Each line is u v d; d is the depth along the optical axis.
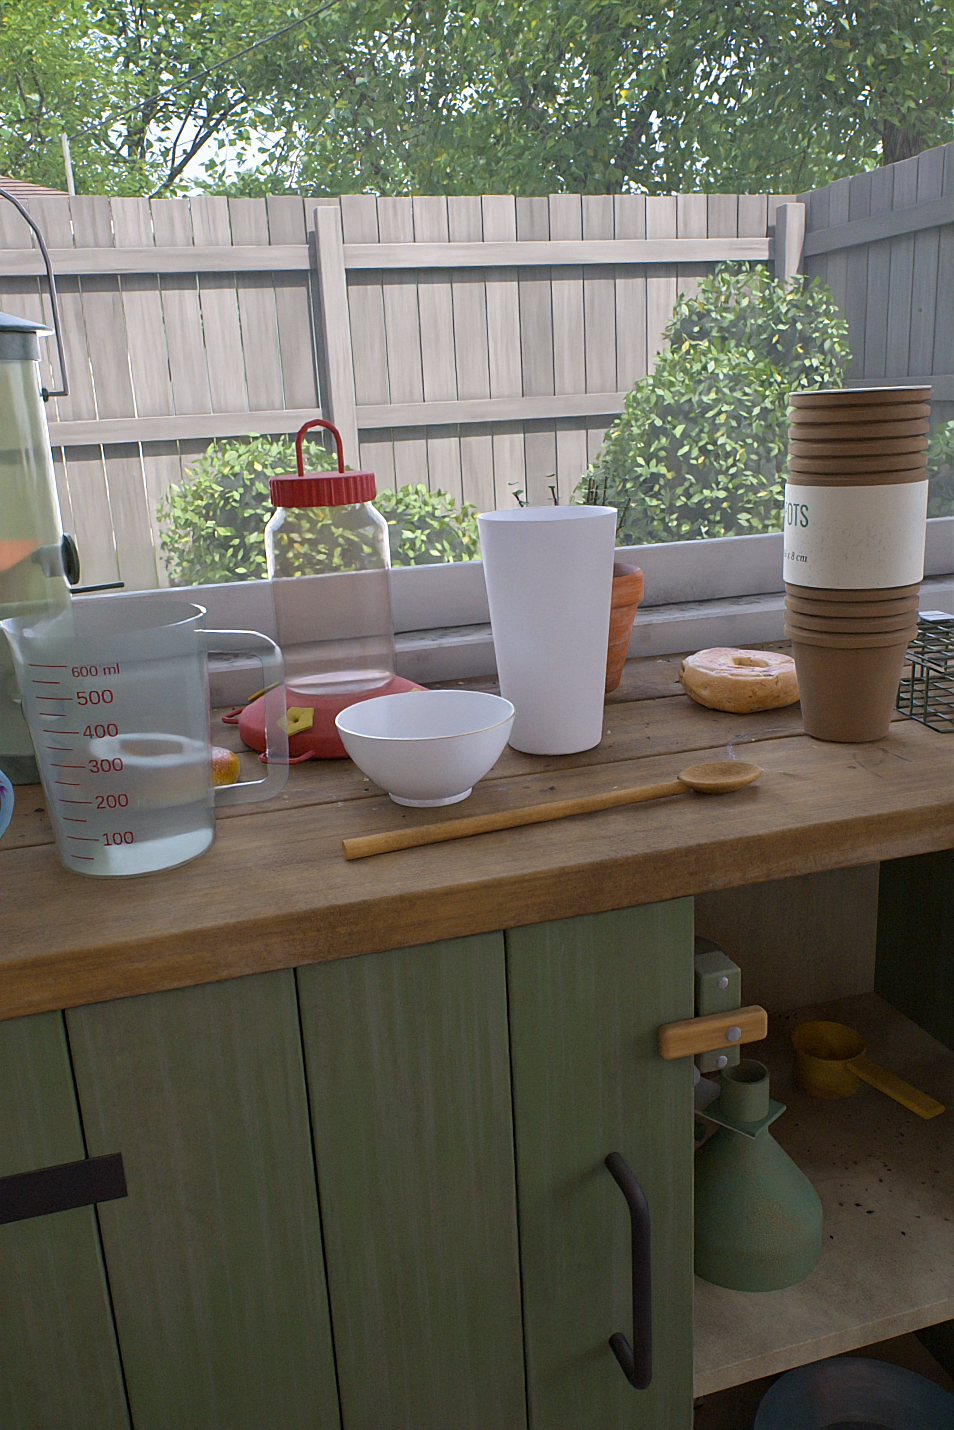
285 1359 0.585
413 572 0.965
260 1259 0.566
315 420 0.738
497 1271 0.610
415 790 0.625
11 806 0.582
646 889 0.565
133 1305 0.552
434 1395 0.618
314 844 0.595
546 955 0.570
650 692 0.859
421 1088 0.568
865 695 0.697
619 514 1.047
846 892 1.093
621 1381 0.654
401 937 0.534
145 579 0.942
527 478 4.798
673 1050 0.591
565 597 0.680
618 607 0.826
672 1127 0.619
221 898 0.535
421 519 3.919
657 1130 0.617
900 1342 1.129
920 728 0.737
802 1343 0.722
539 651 0.692
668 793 0.629
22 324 0.654
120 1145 0.530
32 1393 0.548
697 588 1.044
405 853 0.577
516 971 0.567
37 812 0.666
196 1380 0.573
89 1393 0.557
